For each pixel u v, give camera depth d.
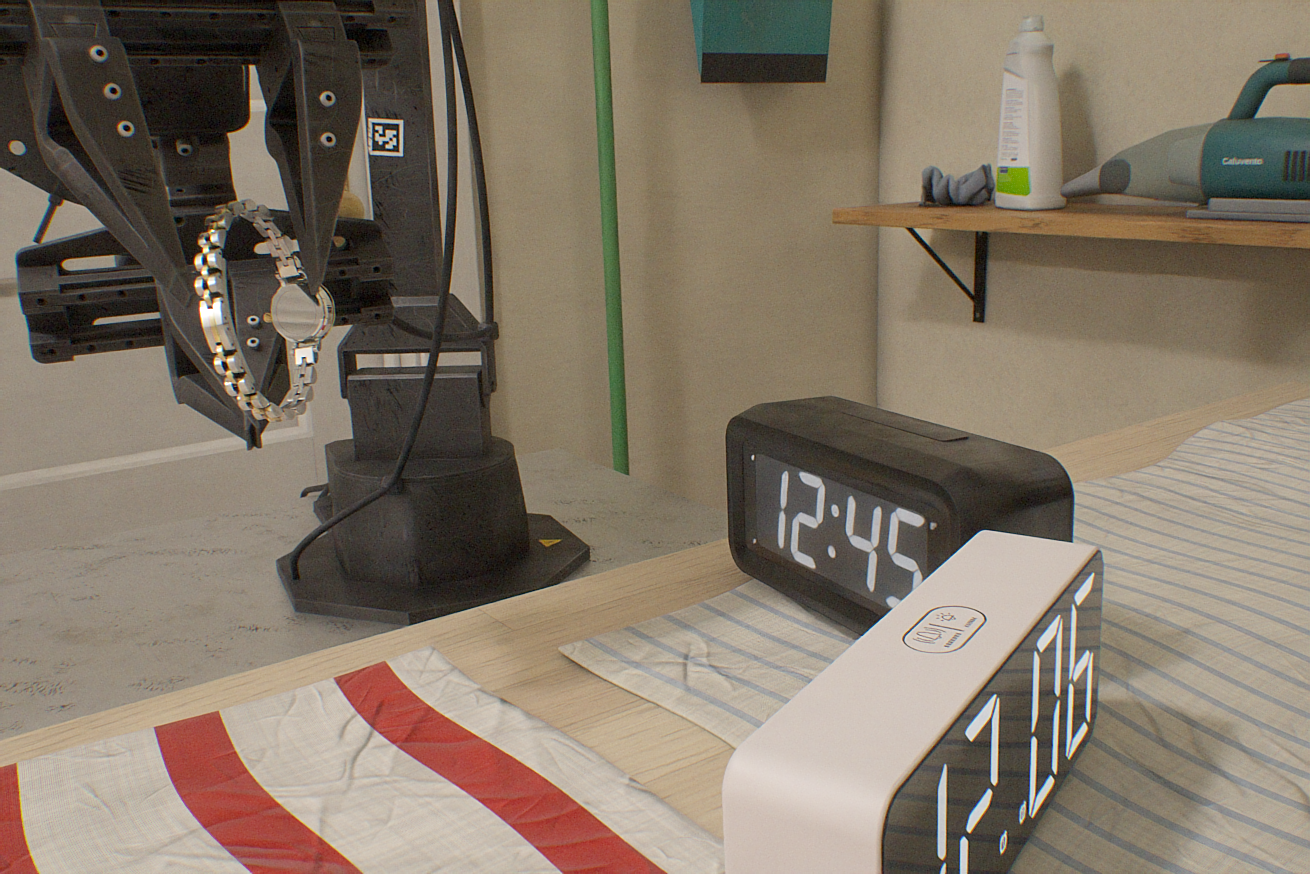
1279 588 0.487
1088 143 1.710
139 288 0.501
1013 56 1.613
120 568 0.873
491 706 0.407
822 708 0.263
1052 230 1.494
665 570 0.532
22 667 0.710
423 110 0.778
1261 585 0.491
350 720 0.401
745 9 1.726
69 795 0.360
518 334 1.683
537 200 1.663
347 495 0.798
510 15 1.590
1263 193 1.351
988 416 1.938
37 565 0.885
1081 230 1.461
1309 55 1.450
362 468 0.804
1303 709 0.388
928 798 0.247
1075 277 1.764
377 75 0.775
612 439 1.747
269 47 0.405
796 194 1.938
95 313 0.523
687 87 1.776
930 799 0.248
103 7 0.364
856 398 2.101
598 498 1.003
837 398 0.505
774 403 0.496
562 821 0.338
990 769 0.281
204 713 0.412
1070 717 0.340
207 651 0.724
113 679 0.689
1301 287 1.505
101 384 1.462
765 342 1.955
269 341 0.480
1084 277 1.752
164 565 0.876
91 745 0.389
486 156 1.606
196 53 0.402
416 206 0.791
